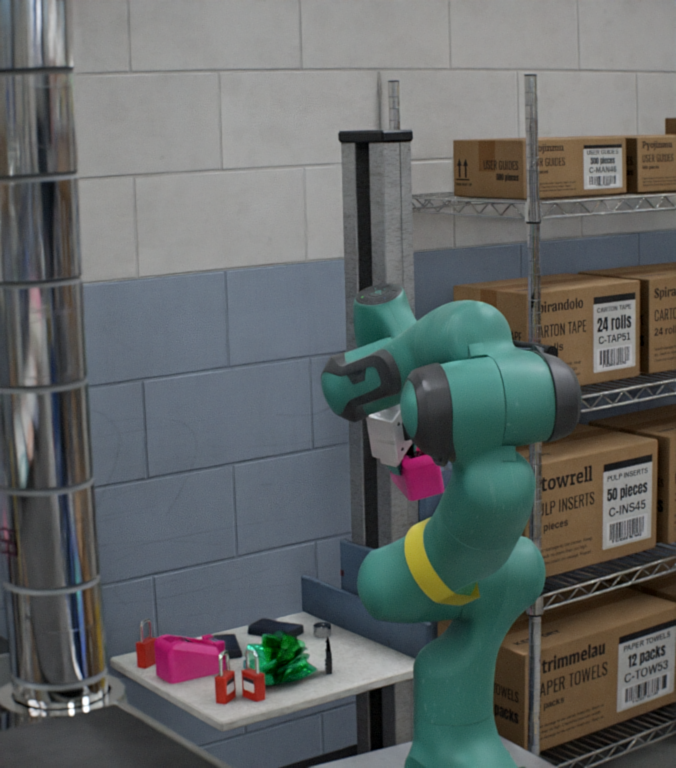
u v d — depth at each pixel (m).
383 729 2.727
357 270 2.626
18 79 0.355
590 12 3.663
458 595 1.974
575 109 3.669
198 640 2.554
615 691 3.418
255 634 2.718
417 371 1.812
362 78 3.291
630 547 3.380
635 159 3.250
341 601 2.738
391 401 2.189
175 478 3.140
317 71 3.221
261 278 3.204
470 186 3.196
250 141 3.147
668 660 3.513
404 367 1.997
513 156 3.076
